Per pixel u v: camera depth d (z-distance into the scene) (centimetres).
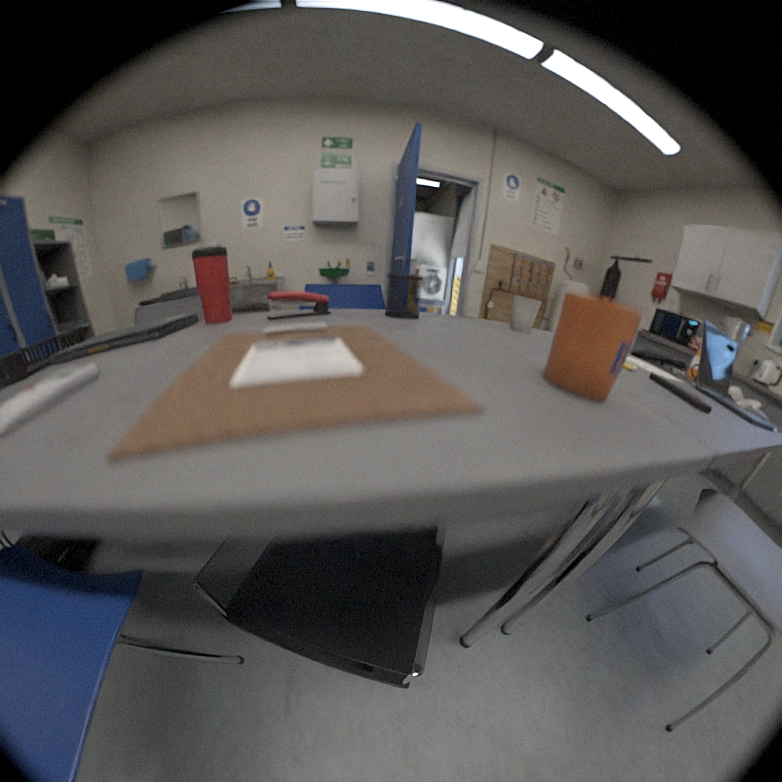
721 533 40.3
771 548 32.1
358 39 54.9
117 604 24.0
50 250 84.9
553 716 45.9
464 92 99.0
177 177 129.8
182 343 33.8
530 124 119.1
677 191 110.8
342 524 10.9
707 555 81.6
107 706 35.4
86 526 8.5
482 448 13.1
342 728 46.2
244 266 201.8
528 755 39.1
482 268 238.1
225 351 26.3
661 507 111.5
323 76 87.4
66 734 10.3
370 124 135.3
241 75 71.6
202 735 38.6
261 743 40.6
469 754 41.2
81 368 20.4
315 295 50.6
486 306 261.5
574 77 52.1
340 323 43.8
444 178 181.4
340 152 150.2
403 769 39.0
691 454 15.3
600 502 26.0
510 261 233.0
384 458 11.9
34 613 19.4
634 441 15.7
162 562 75.3
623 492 121.4
